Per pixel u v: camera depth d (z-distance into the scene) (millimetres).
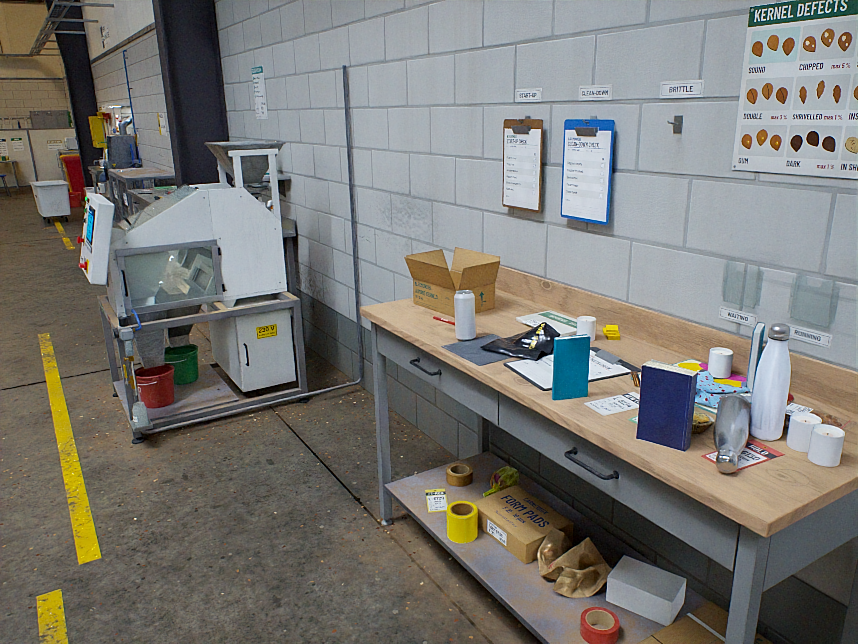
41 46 15324
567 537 2306
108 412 3994
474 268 2396
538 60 2391
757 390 1500
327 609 2385
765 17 1671
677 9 1882
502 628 2283
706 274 1951
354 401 4081
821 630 1836
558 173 2405
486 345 2105
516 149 2538
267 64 4726
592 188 2238
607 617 1998
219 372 4576
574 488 2636
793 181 1686
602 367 1947
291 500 3057
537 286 2588
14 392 4309
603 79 2153
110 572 2599
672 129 1963
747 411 1513
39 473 3328
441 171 3055
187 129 5741
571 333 2239
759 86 1715
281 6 4328
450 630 2279
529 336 2134
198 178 5886
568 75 2280
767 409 1489
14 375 4592
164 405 3809
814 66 1592
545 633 1988
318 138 4186
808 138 1633
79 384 4417
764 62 1693
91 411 4012
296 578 2546
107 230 3394
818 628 1842
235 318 3775
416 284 2589
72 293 6673
